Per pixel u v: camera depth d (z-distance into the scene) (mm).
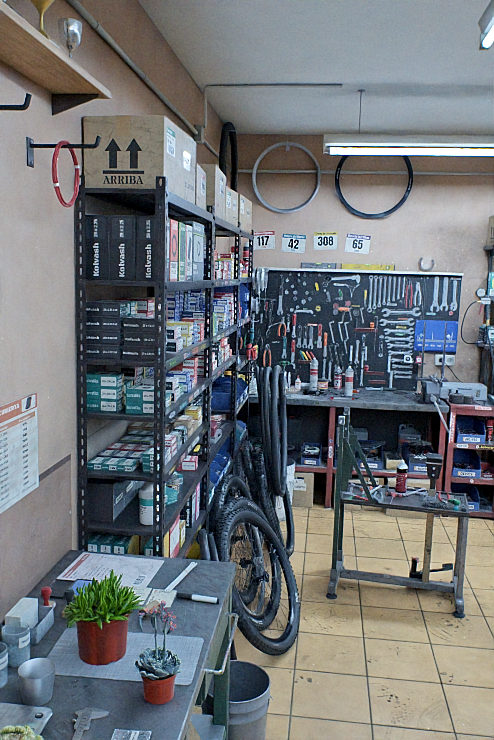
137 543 2660
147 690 1540
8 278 1842
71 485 2381
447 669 3202
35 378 2044
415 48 3390
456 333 5620
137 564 2269
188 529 3128
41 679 1506
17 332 1910
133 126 2284
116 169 2315
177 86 3669
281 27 3155
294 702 2922
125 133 2291
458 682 3101
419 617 3685
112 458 2536
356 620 3632
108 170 2320
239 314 4465
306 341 5785
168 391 2633
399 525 5043
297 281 5718
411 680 3109
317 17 3020
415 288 5609
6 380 1858
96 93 2040
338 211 5610
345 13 2964
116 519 2538
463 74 3797
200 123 4335
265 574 3355
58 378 2220
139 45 2941
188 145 2598
